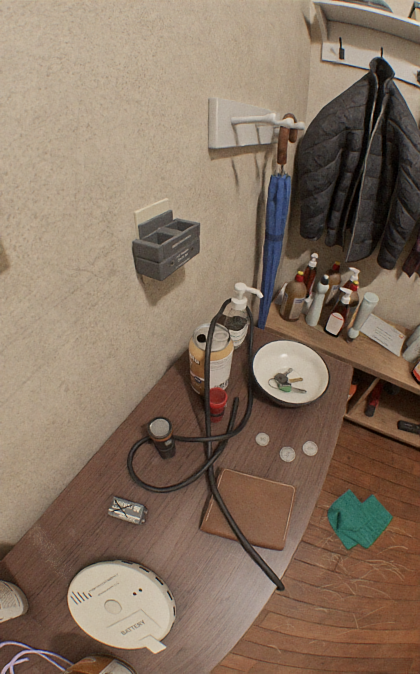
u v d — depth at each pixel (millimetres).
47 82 140
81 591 180
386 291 1068
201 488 322
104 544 256
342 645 369
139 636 143
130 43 174
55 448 331
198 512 297
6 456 250
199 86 299
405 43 336
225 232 576
